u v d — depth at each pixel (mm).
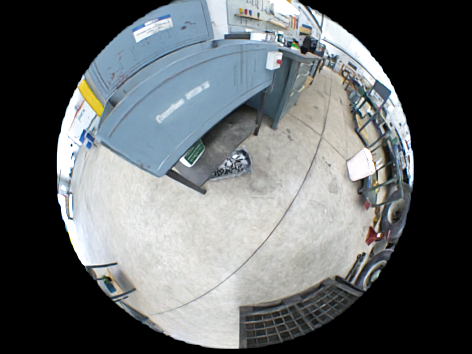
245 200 951
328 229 782
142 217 889
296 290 548
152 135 250
